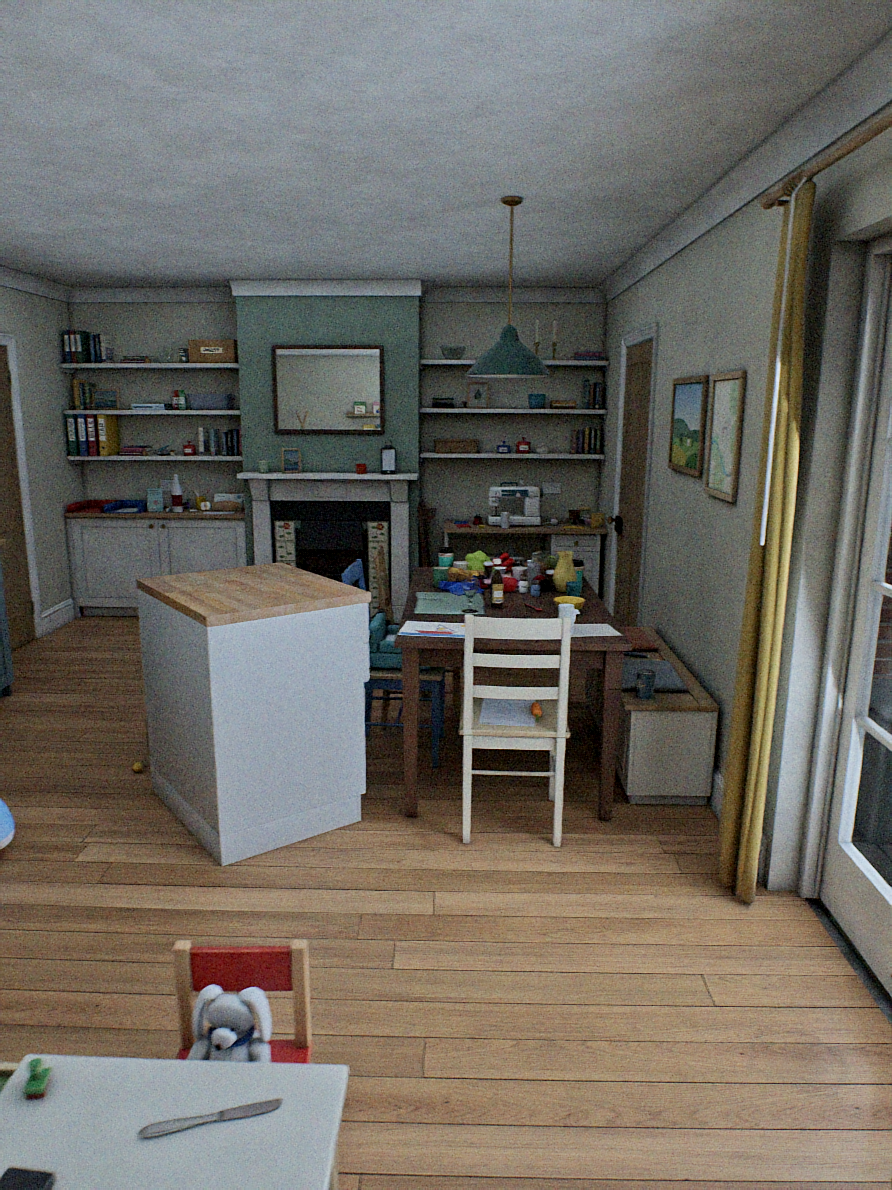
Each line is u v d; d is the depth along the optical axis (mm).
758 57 2050
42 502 5949
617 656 3186
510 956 2516
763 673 2584
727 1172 1792
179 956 1697
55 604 6161
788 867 2842
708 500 3615
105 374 6400
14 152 2855
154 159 2952
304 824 3181
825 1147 1852
